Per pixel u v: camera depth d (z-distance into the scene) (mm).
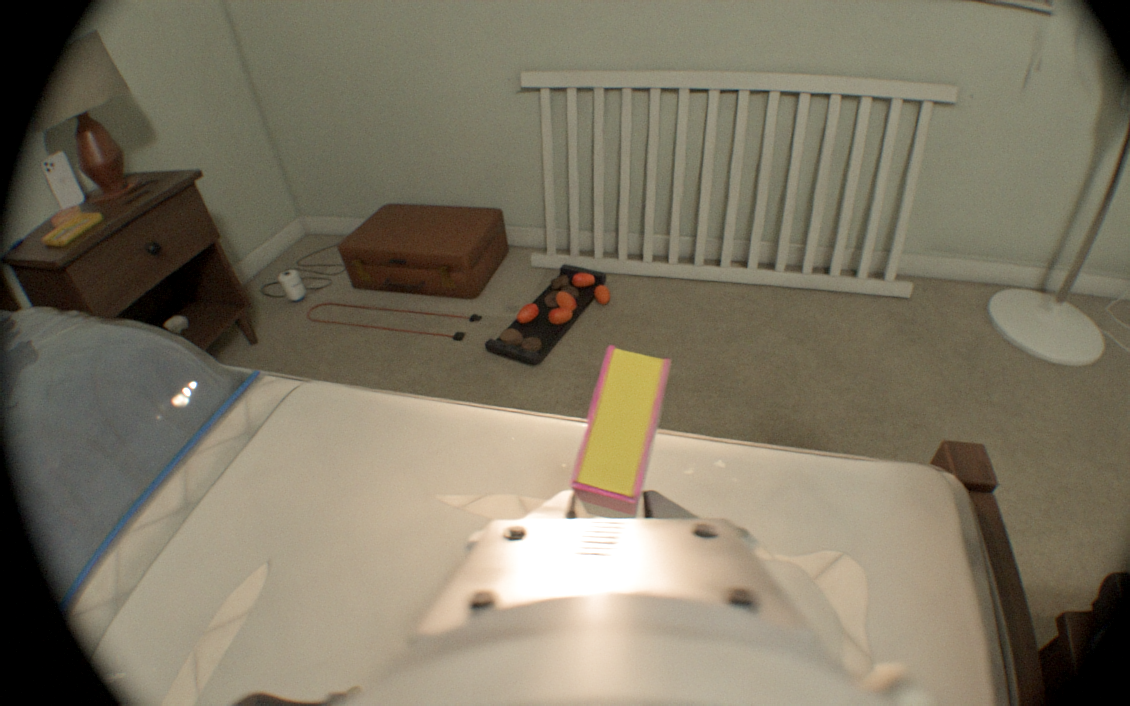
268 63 1828
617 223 1935
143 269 1225
